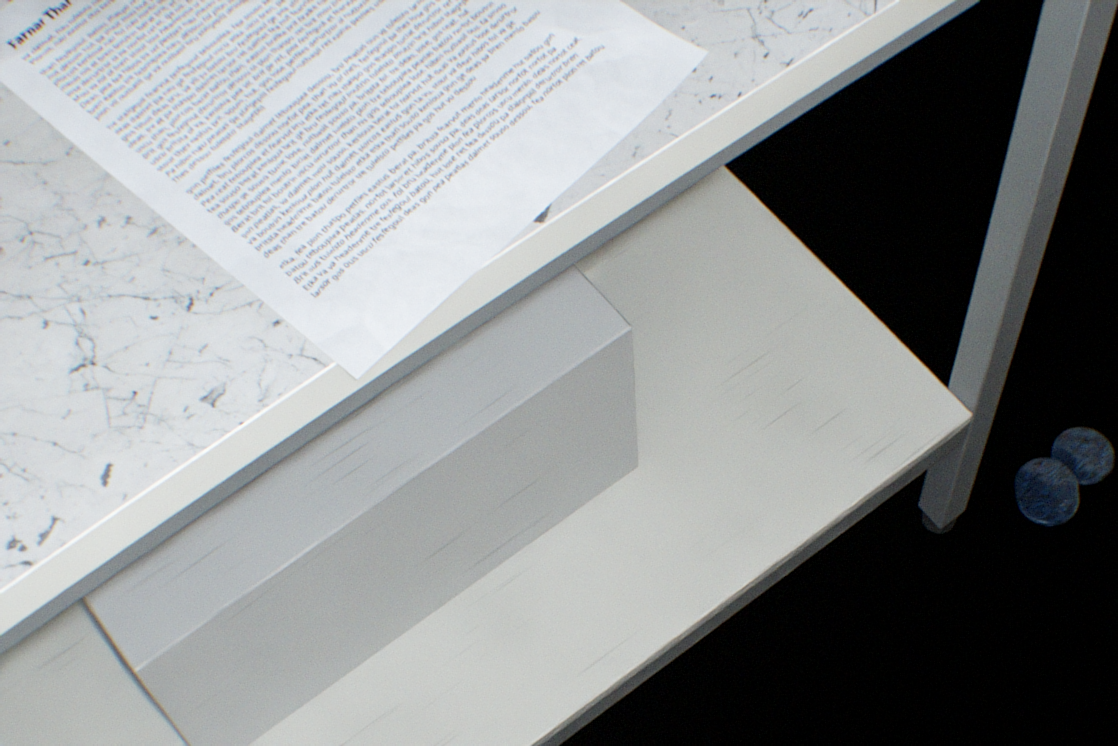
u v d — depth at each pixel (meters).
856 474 1.379
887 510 1.619
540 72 0.798
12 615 0.713
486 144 0.781
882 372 1.416
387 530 1.187
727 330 1.433
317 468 1.158
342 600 1.218
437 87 0.795
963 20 1.858
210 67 0.802
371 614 1.264
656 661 1.337
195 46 0.807
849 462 1.383
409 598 1.286
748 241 1.469
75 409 0.728
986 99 1.813
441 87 0.795
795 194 1.763
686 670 1.556
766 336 1.431
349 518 1.143
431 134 0.784
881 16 0.818
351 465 1.159
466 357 1.192
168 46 0.808
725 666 1.557
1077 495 1.621
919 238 1.741
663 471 1.381
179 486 0.727
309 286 0.751
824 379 1.414
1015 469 1.636
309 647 1.238
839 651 1.563
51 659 1.318
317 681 1.287
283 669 1.236
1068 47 1.018
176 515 0.761
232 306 0.748
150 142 0.784
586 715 1.324
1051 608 1.578
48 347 0.741
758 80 0.796
